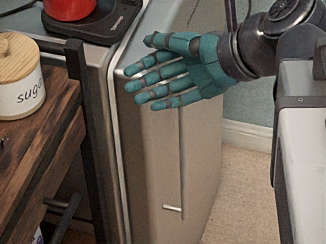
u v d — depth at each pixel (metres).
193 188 1.621
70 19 1.135
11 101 0.985
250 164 2.062
